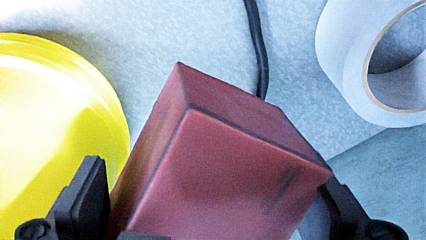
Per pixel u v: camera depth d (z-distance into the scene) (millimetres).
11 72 232
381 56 269
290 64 275
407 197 267
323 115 298
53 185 184
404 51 266
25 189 172
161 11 256
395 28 257
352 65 222
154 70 280
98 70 281
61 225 113
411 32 258
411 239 246
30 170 182
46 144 199
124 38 267
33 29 265
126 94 292
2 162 177
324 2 249
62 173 194
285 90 287
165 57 274
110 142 256
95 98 246
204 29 262
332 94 287
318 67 275
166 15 257
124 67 279
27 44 248
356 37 212
